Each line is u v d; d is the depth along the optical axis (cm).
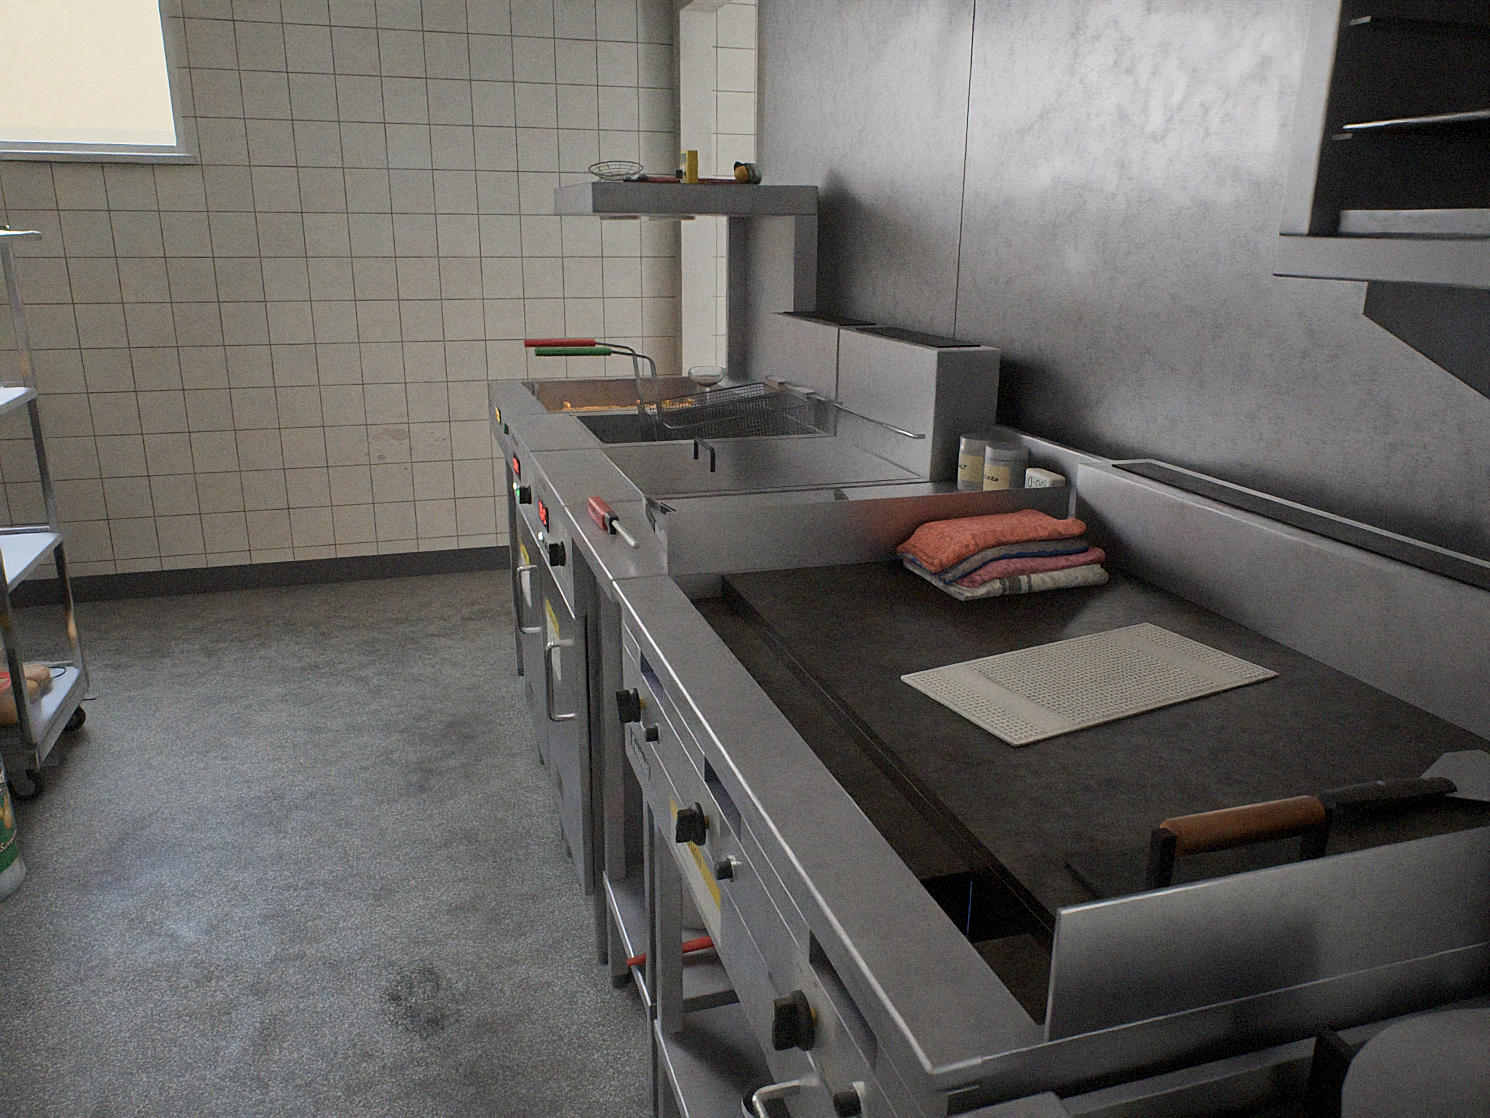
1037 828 84.1
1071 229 183.2
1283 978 66.1
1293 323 139.8
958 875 83.6
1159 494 139.8
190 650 361.5
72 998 199.3
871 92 252.2
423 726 308.2
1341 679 112.4
